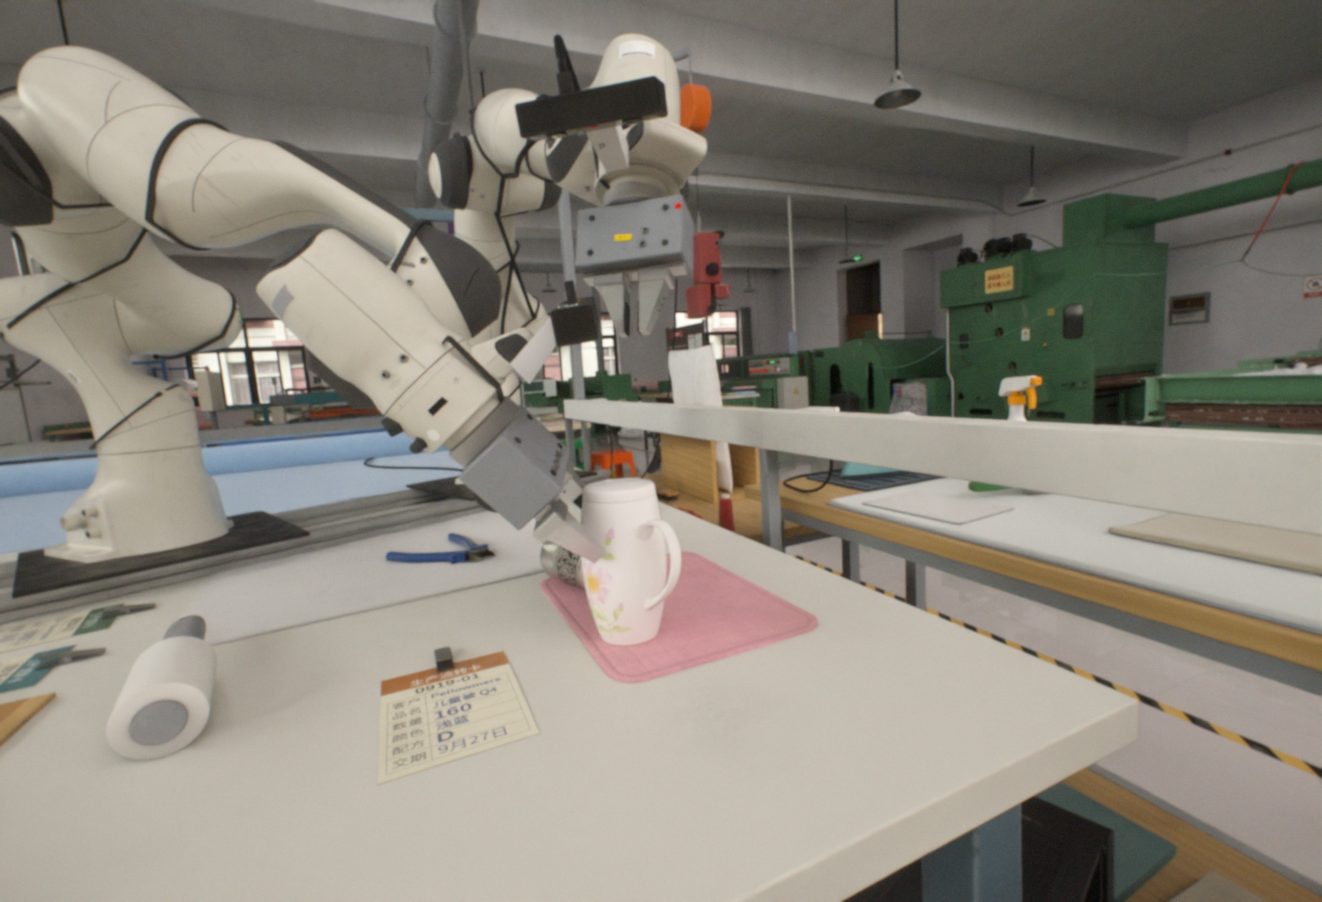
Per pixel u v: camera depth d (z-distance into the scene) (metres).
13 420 6.915
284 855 0.317
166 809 0.361
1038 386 7.304
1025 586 0.872
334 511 1.146
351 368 0.440
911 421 0.890
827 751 0.373
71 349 0.790
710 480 2.130
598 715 0.428
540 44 4.464
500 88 5.999
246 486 1.668
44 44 4.933
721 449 2.187
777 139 7.814
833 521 1.196
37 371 7.745
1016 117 6.762
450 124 4.652
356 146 6.299
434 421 0.452
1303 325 7.429
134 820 0.354
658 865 0.294
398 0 4.044
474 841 0.317
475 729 0.418
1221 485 0.563
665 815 0.327
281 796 0.364
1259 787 1.477
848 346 10.030
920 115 6.209
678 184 0.605
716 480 2.119
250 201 0.532
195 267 11.404
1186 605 0.665
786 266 15.203
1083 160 9.418
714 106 6.717
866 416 0.982
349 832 0.330
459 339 0.473
